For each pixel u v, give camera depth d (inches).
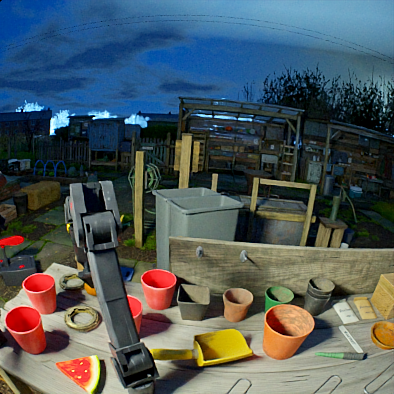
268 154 356.93
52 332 20.30
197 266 31.13
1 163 224.58
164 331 24.17
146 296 27.17
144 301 28.98
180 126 280.89
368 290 30.54
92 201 17.59
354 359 18.28
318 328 25.01
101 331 22.31
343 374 16.97
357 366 17.50
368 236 144.61
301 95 482.61
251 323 26.28
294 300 30.74
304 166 332.54
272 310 23.18
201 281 31.61
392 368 15.46
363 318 24.98
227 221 68.94
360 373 16.39
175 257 31.14
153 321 25.51
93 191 17.72
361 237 143.01
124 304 15.75
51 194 158.51
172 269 31.58
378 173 335.94
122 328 15.08
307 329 20.96
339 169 328.68
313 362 19.46
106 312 14.89
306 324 21.57
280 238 107.23
